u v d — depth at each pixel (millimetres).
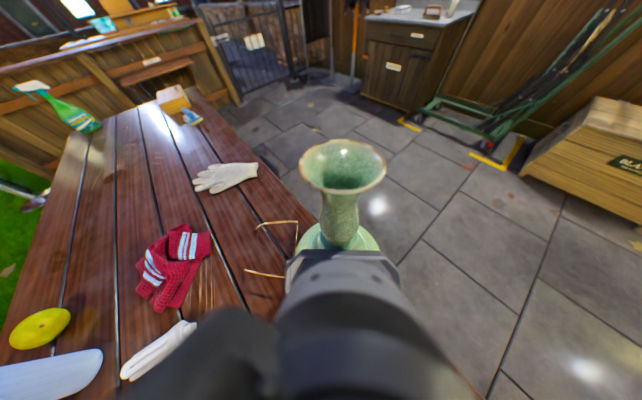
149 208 547
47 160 1650
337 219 165
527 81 1412
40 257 474
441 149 1605
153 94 1888
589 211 1115
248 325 53
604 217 1081
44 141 1569
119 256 453
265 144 1902
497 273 959
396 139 1749
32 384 239
